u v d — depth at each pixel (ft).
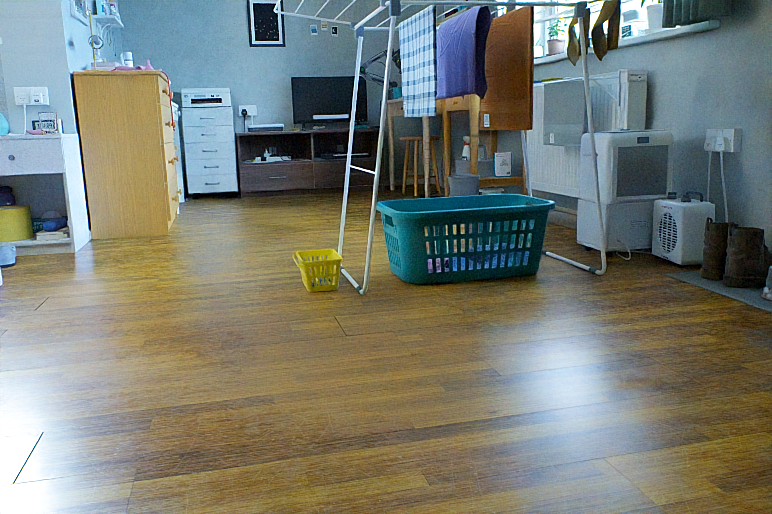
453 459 3.623
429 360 5.148
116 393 4.685
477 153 13.326
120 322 6.439
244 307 6.844
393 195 17.202
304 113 18.385
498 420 4.079
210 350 5.541
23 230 10.304
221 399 4.526
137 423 4.192
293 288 7.587
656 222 8.478
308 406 4.369
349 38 18.992
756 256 6.854
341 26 18.881
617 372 4.788
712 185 8.706
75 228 10.436
